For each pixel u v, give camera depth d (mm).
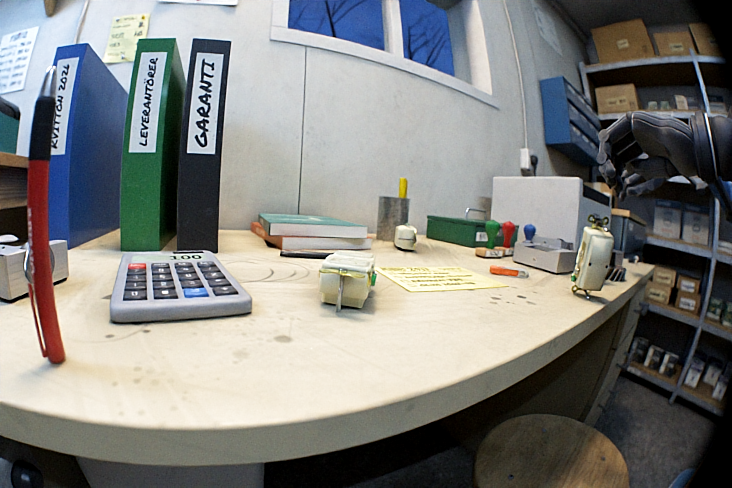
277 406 109
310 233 487
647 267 377
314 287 280
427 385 120
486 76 865
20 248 183
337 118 740
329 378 131
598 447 193
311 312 216
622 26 557
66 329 147
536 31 916
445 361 141
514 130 913
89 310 180
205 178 396
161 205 400
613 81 905
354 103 744
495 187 809
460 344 159
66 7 513
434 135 817
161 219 404
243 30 649
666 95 503
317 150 740
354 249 511
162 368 128
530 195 665
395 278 318
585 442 222
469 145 857
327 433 106
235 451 97
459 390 123
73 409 85
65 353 122
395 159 795
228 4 627
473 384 126
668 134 79
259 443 99
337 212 776
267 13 654
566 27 1013
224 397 112
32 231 100
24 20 479
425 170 824
